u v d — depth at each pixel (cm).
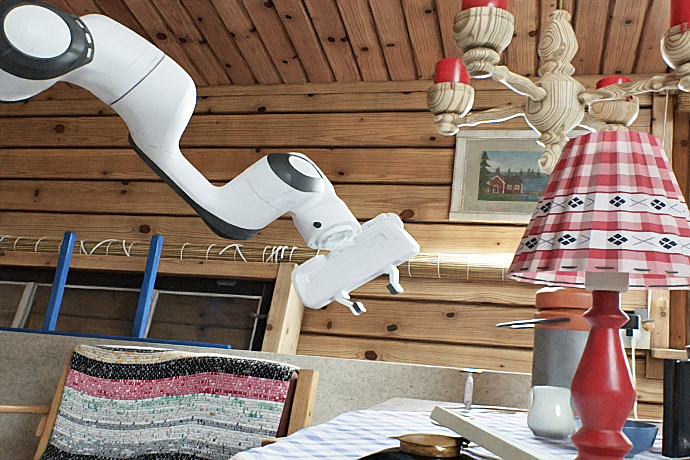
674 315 186.3
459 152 207.9
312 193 104.3
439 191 209.2
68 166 245.1
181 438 139.7
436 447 52.5
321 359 168.9
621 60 194.9
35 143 250.6
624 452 60.4
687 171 195.2
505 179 203.9
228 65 222.5
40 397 182.7
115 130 242.9
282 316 194.5
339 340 208.1
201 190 102.0
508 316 197.0
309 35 202.8
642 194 59.7
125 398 146.0
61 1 203.3
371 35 199.1
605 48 191.9
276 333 192.7
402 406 133.1
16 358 189.1
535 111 112.4
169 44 216.1
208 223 104.0
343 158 219.2
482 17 97.1
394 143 215.8
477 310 199.5
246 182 101.4
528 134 203.6
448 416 55.4
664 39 101.1
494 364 195.4
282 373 141.2
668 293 186.4
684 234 59.3
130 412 144.5
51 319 195.5
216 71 226.6
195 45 214.8
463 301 201.5
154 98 89.3
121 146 241.8
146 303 189.7
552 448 92.7
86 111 247.7
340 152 219.9
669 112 195.5
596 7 177.0
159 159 97.0
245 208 101.9
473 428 52.2
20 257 224.7
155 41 215.6
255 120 229.7
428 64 208.2
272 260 208.9
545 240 61.6
